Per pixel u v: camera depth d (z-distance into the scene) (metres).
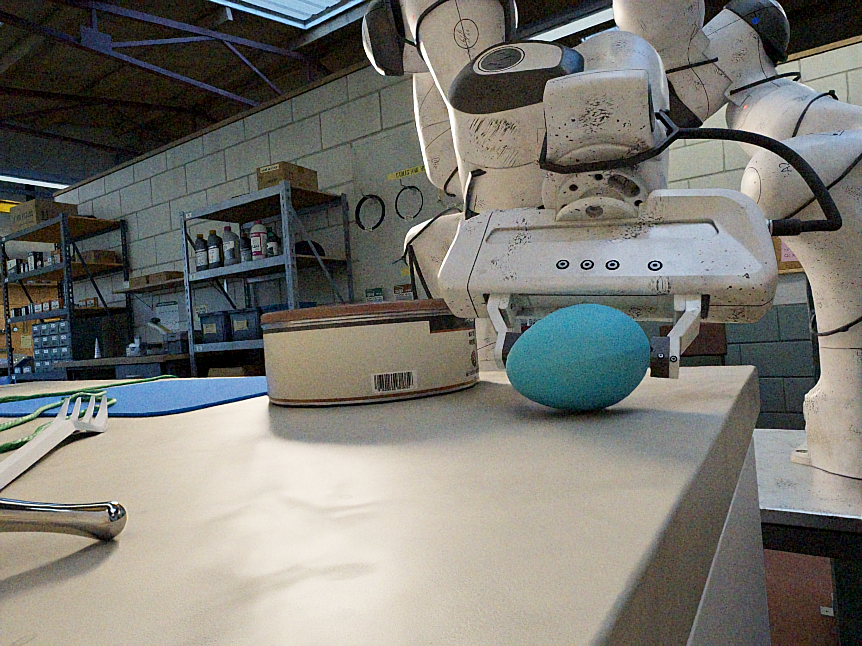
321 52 6.135
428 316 0.420
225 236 3.061
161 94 6.871
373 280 3.041
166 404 0.485
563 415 0.300
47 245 7.035
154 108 6.703
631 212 0.352
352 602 0.112
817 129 0.695
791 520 0.527
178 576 0.131
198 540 0.154
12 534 0.172
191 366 3.225
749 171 0.643
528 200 0.492
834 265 0.612
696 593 0.165
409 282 2.909
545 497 0.167
